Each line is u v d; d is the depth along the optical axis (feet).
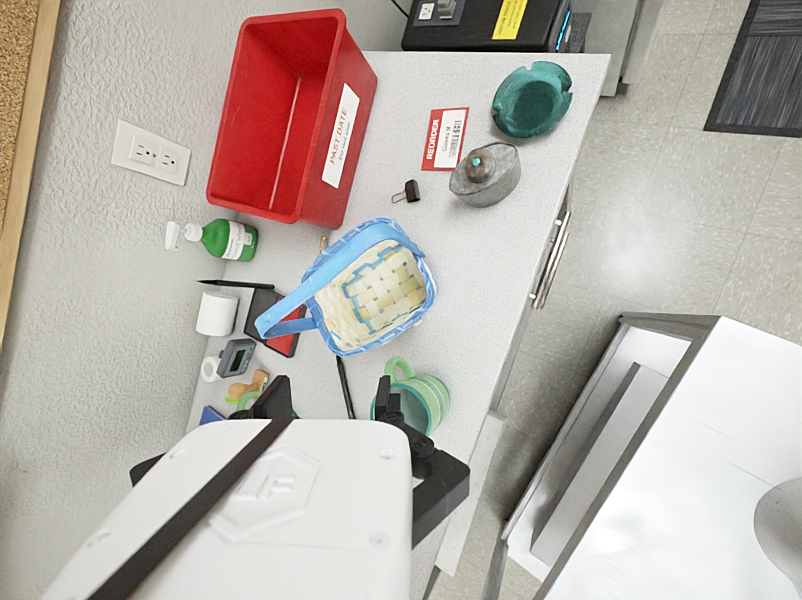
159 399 2.397
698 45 3.691
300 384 2.168
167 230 1.912
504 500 4.441
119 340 2.055
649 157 3.856
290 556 0.298
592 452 3.315
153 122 1.858
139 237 1.974
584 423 3.640
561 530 3.414
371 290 1.932
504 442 4.458
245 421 0.496
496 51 2.442
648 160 3.860
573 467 3.586
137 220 1.938
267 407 0.621
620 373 3.511
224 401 2.467
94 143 1.677
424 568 1.781
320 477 0.391
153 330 2.211
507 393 4.457
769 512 1.377
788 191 3.361
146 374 2.262
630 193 3.926
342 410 2.026
